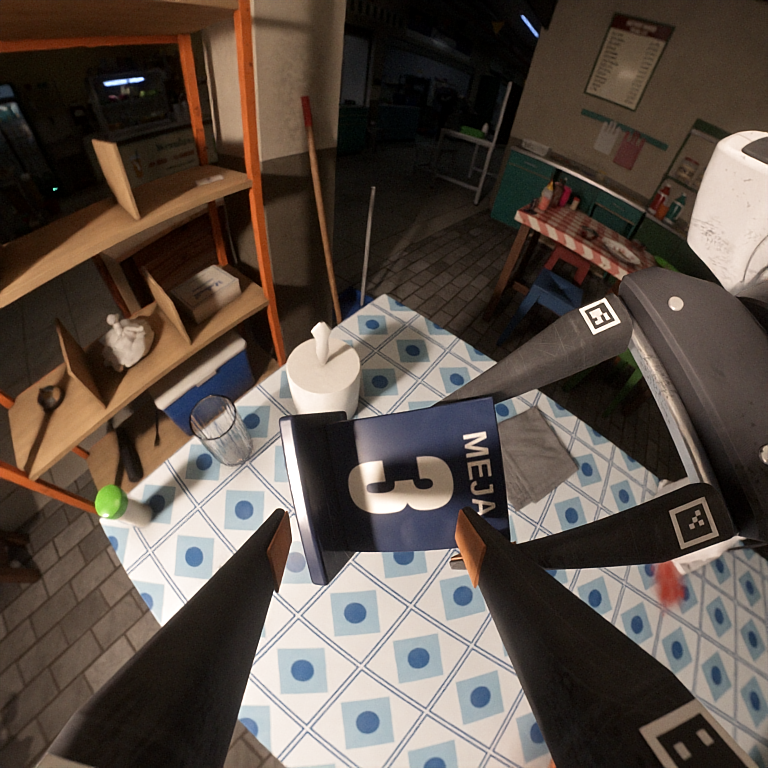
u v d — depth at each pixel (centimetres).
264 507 36.7
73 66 227.4
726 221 8.0
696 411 6.6
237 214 92.4
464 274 214.0
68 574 66.4
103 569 71.7
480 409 11.0
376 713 21.9
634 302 8.9
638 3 111.7
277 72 52.7
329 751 18.6
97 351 69.2
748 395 5.3
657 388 8.2
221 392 100.2
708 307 6.7
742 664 22.2
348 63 373.4
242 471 39.3
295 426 10.6
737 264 8.5
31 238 40.6
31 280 31.7
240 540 33.2
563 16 145.6
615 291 159.8
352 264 203.8
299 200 88.9
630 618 28.8
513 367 10.9
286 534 8.4
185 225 111.4
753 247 7.3
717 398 5.9
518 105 241.3
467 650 27.3
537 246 275.3
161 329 77.9
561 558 7.4
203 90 237.3
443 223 270.0
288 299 114.9
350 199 284.6
